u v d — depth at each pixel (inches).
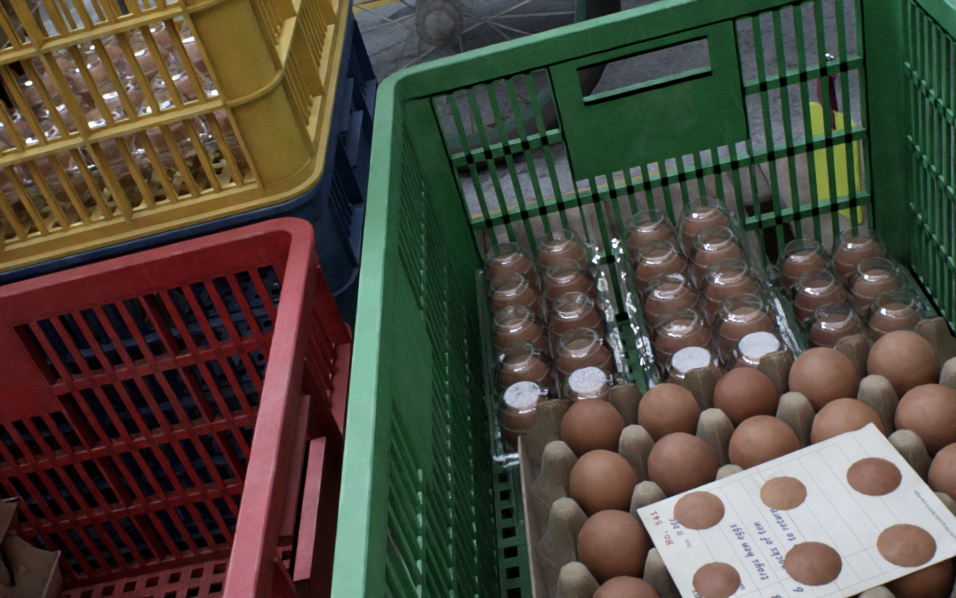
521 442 28.92
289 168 29.37
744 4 33.25
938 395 24.46
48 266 30.49
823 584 21.59
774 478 24.04
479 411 36.12
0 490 36.18
